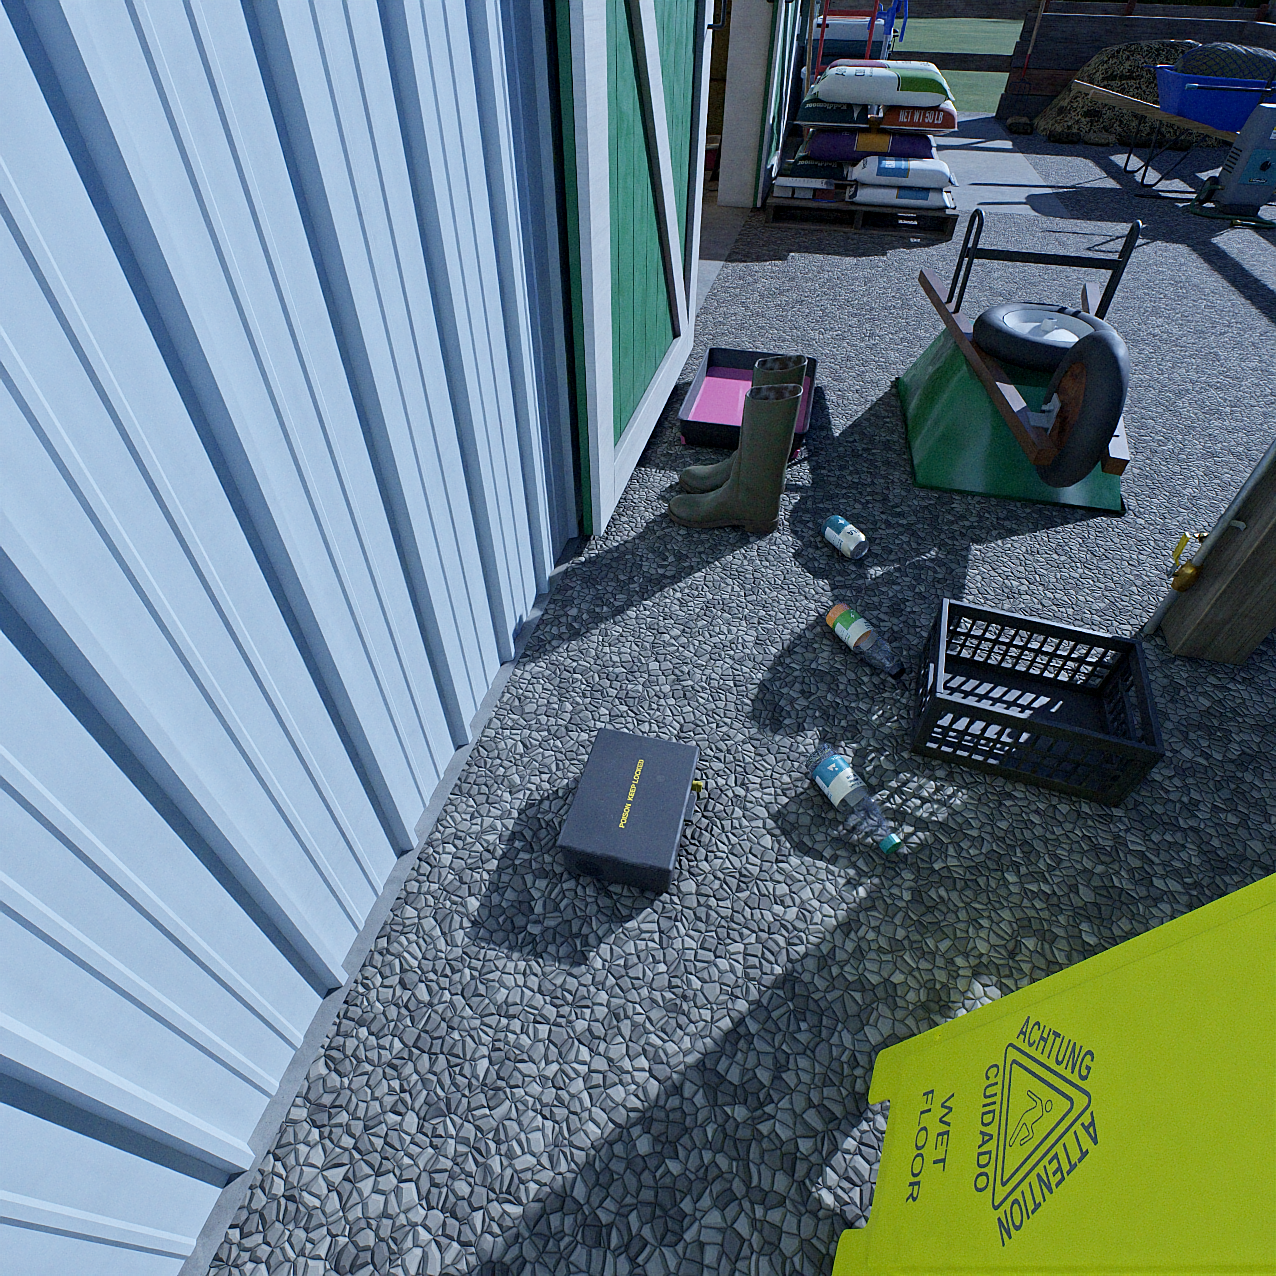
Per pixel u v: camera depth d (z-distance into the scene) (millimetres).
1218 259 3558
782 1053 950
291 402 728
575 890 1119
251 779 770
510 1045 957
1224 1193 389
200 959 734
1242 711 1384
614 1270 789
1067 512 1887
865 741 1332
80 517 527
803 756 1307
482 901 1105
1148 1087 475
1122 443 1571
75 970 590
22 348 466
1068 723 1353
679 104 1849
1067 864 1149
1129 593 1644
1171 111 4527
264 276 662
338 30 695
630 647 1514
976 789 1254
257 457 670
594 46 1128
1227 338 2787
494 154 1038
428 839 1183
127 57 497
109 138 481
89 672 542
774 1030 971
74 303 492
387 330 868
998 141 5952
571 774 1278
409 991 1008
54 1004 575
